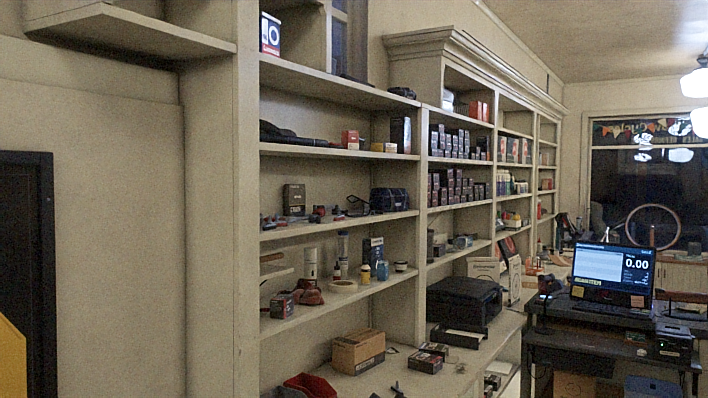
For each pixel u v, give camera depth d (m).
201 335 1.383
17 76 1.038
